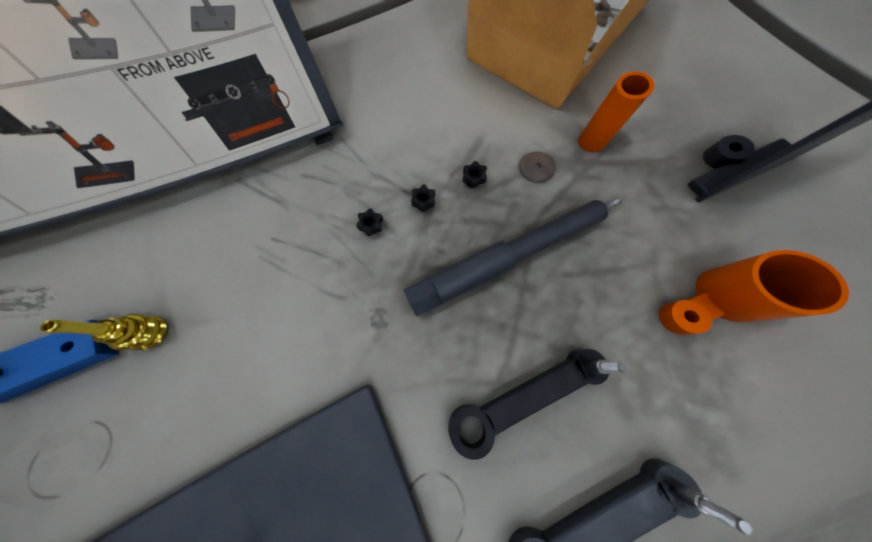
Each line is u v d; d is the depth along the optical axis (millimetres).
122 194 349
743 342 304
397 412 290
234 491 266
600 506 256
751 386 293
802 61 399
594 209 319
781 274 298
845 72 398
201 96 327
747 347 303
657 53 414
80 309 329
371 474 265
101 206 339
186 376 306
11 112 300
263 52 325
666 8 435
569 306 317
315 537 255
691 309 298
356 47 436
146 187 352
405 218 354
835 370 297
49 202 337
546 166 366
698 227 341
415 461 278
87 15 284
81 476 285
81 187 337
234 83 330
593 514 253
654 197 353
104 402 302
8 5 274
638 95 307
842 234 334
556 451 278
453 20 446
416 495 270
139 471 284
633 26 429
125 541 260
